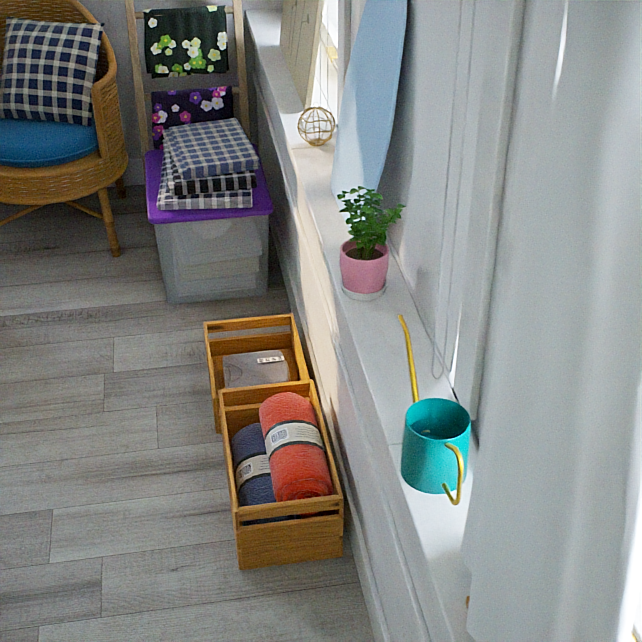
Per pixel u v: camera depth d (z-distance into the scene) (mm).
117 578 2315
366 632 2189
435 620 1610
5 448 2681
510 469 1132
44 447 2683
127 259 3473
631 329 895
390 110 2031
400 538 1835
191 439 2708
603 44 816
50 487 2559
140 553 2377
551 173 928
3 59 3383
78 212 3751
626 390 924
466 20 1669
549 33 1208
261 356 2889
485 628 1293
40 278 3375
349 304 2055
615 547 1003
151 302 3253
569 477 999
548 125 924
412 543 1731
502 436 1136
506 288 1466
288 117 2831
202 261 3215
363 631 2191
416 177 2024
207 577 2316
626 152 847
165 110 3541
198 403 2832
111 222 3409
